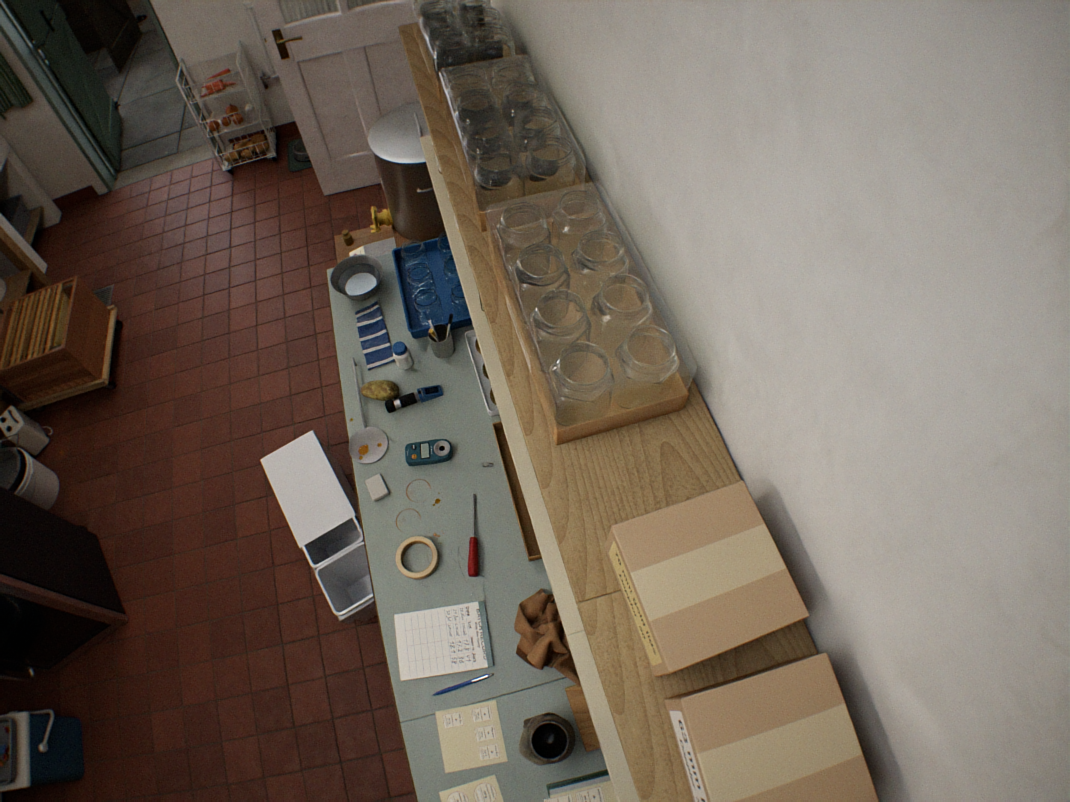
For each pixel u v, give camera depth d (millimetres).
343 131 2953
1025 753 313
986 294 293
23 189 3037
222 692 2005
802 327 487
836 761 457
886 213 355
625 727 551
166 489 2415
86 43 4481
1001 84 243
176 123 3782
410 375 1604
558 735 1074
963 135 277
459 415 1540
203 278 3008
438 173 1419
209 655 2072
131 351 2789
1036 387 273
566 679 1220
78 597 1870
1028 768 311
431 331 1488
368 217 3174
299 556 2265
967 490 340
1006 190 261
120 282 3033
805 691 489
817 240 435
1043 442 275
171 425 2570
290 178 3377
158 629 2117
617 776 791
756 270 537
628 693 567
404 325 1687
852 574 495
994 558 326
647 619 532
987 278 290
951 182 295
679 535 566
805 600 593
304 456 2122
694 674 573
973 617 352
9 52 2469
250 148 3372
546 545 966
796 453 548
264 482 2423
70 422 2593
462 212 900
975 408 321
